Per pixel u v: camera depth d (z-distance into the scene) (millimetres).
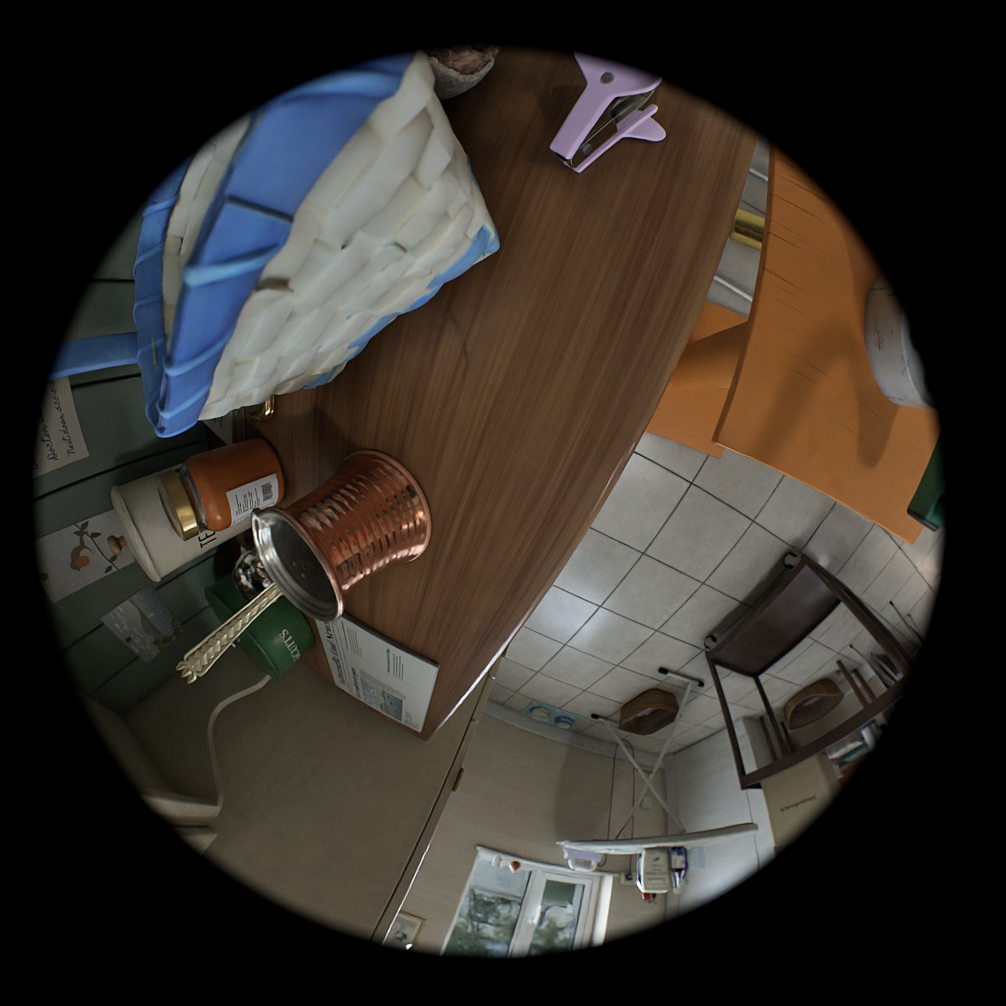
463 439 158
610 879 786
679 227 79
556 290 112
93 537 137
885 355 89
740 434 193
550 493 154
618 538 1062
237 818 183
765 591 914
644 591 1114
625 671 1339
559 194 89
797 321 134
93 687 121
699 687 1234
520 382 136
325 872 175
